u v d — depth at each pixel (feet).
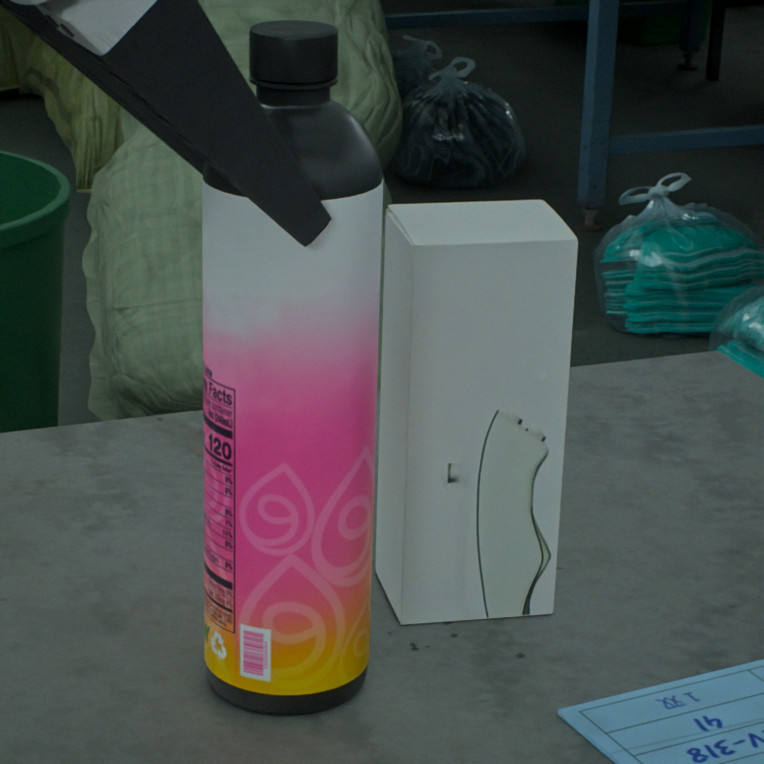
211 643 2.140
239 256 1.946
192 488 2.669
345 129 1.936
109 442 2.807
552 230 2.203
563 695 2.185
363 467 2.060
